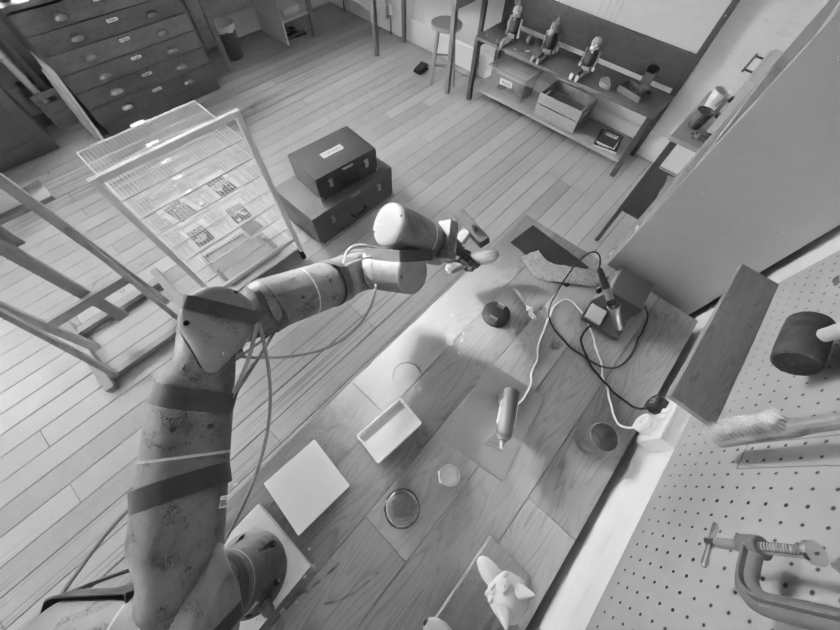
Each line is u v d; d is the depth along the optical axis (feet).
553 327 3.293
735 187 2.726
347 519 2.490
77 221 7.513
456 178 8.585
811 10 5.918
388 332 6.464
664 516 1.877
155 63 8.610
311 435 2.761
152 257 7.117
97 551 4.711
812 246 2.720
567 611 2.137
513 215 8.035
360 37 11.893
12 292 6.611
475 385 3.007
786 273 2.768
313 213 6.763
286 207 7.300
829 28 1.938
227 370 1.529
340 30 12.090
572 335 3.275
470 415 2.873
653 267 3.692
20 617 4.358
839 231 2.542
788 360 1.635
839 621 0.853
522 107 9.494
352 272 2.337
